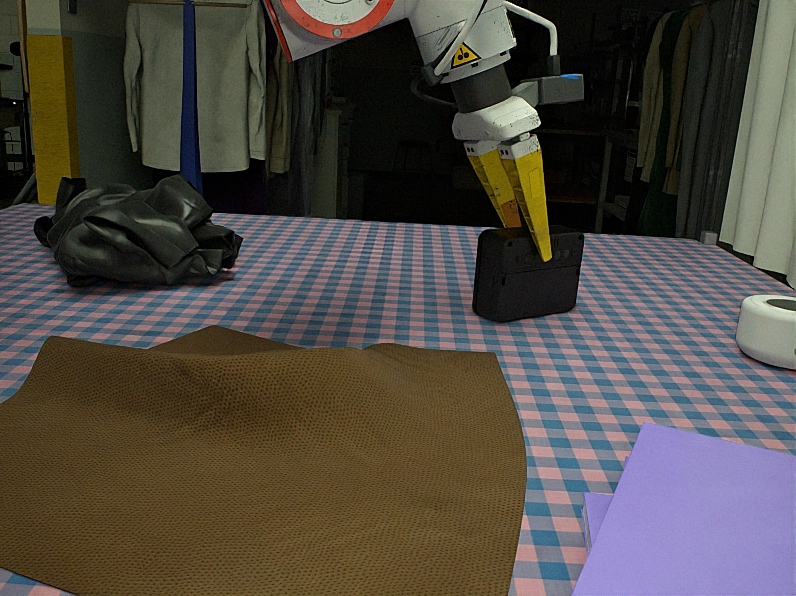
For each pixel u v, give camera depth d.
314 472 0.402
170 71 2.422
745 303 0.613
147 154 2.481
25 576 0.307
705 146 2.570
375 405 0.451
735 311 0.750
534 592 0.317
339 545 0.341
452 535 0.353
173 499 0.369
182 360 0.441
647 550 0.258
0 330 0.589
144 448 0.417
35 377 0.478
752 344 0.599
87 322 0.619
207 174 2.712
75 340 0.481
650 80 3.039
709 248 1.054
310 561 0.328
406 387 0.487
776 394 0.543
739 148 1.068
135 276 0.695
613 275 0.869
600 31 8.031
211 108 2.445
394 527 0.357
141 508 0.360
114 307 0.661
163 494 0.373
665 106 2.971
